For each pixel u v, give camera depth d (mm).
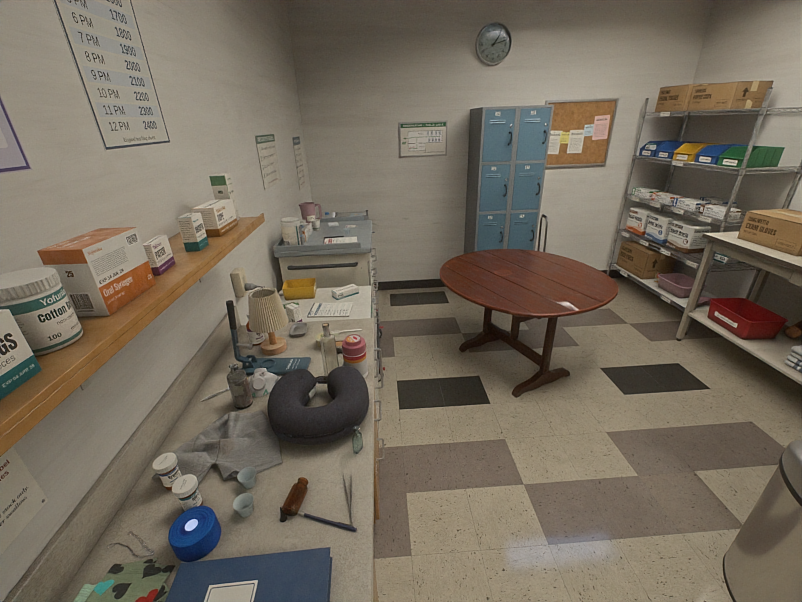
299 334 1556
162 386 1101
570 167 3716
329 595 696
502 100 3421
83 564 762
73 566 738
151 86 1122
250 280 1881
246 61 1991
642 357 2855
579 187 3807
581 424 2256
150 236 1083
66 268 643
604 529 1677
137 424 983
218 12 1653
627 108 3507
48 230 749
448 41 3200
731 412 2299
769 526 1268
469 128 3496
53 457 732
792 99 2617
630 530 1668
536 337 3169
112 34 962
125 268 727
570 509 1769
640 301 3709
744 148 2722
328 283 2322
